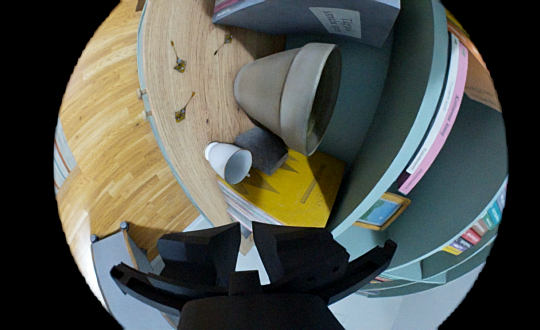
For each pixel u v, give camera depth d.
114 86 0.174
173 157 0.207
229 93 0.266
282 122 0.194
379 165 0.167
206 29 0.126
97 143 0.176
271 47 0.287
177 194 0.840
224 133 0.311
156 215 0.672
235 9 0.095
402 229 0.286
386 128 0.180
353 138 0.399
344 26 0.121
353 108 0.346
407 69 0.098
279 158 0.367
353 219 0.209
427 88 0.057
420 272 0.182
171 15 0.054
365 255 0.056
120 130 0.311
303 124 0.174
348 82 0.309
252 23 0.159
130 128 0.370
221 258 0.051
